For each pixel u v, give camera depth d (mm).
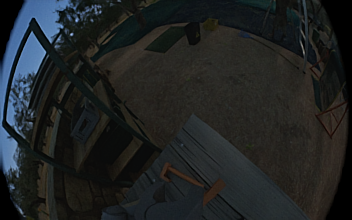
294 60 977
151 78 1981
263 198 167
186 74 1703
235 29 1921
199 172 274
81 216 289
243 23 1979
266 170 733
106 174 794
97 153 887
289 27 1353
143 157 1036
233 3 3028
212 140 301
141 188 304
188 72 1709
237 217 177
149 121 1535
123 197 754
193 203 112
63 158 427
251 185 201
